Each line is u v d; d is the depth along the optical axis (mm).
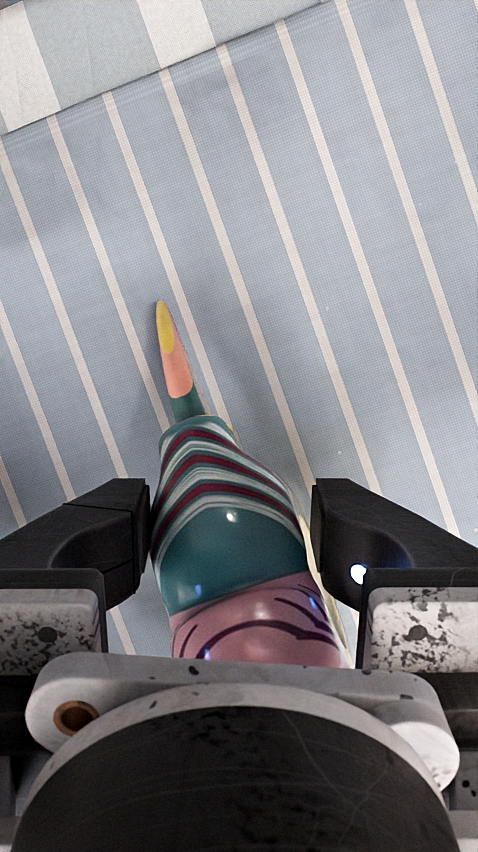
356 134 201
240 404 212
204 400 197
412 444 209
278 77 201
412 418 208
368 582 112
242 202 206
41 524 151
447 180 201
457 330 205
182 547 167
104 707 89
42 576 111
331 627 159
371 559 153
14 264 212
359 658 117
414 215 202
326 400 210
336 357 208
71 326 213
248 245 207
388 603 105
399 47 198
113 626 222
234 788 68
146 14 205
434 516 211
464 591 108
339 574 161
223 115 203
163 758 72
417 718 86
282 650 152
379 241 204
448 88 198
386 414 209
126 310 211
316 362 209
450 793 103
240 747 72
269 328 209
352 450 211
